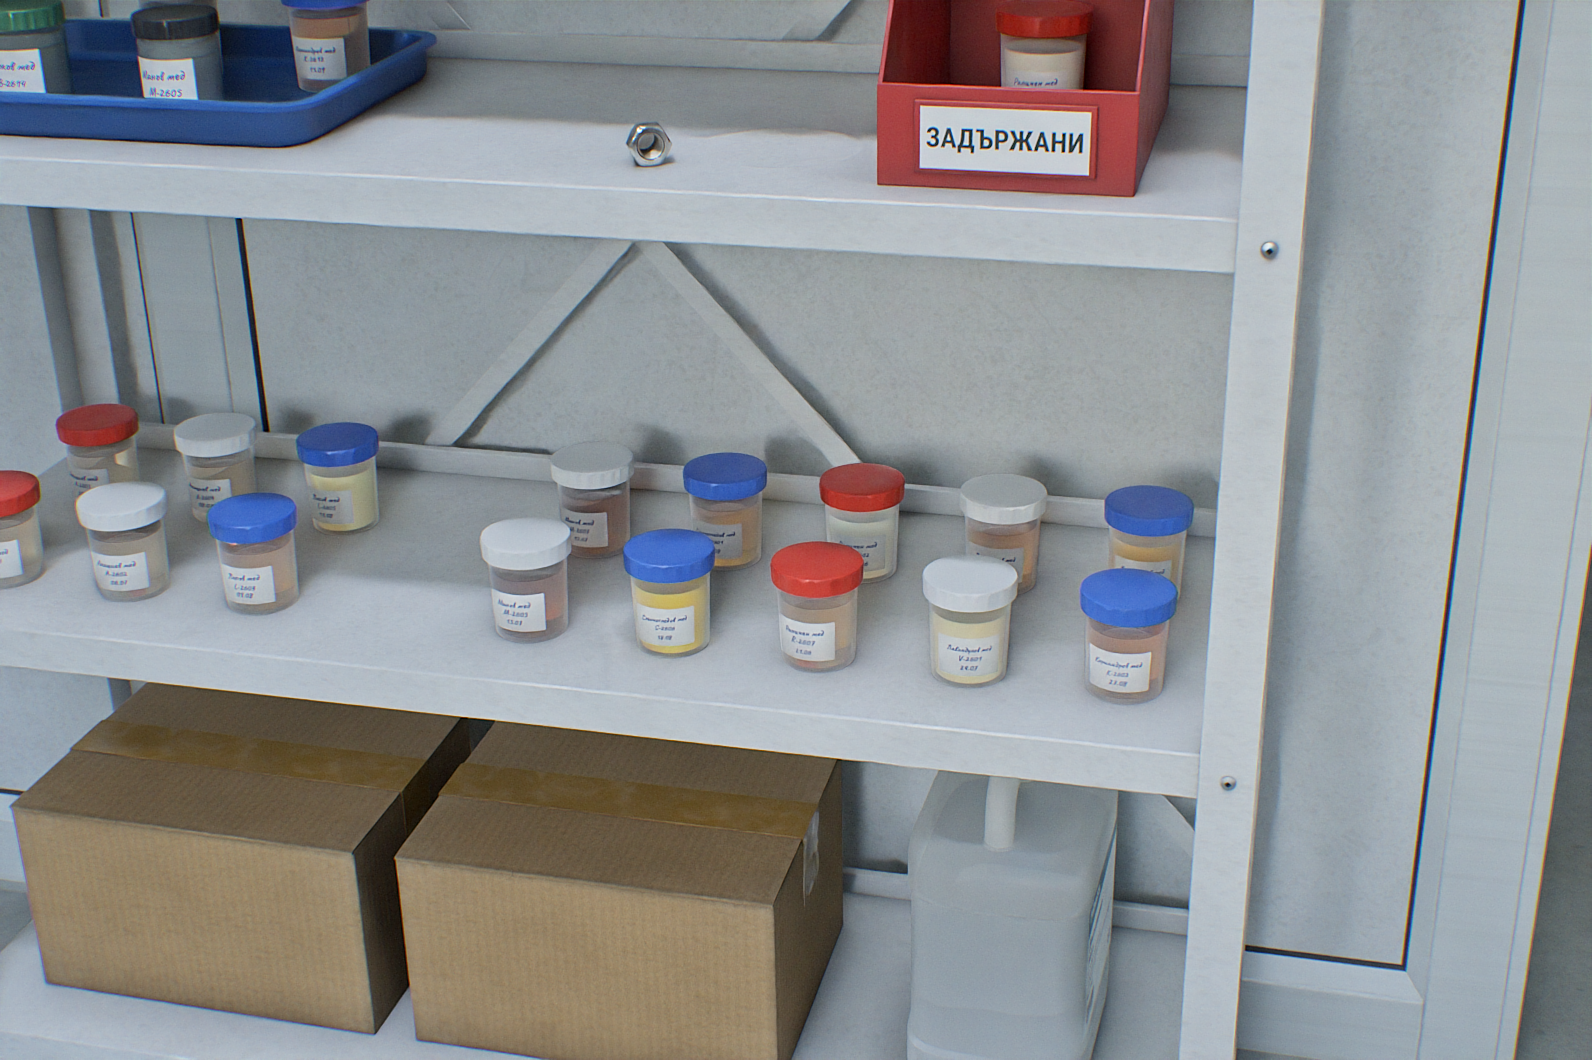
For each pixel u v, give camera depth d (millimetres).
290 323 1781
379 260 1736
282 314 1779
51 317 1748
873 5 1554
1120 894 1812
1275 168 1147
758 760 1681
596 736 1720
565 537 1443
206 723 1751
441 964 1598
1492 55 1464
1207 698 1286
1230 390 1204
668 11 1593
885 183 1240
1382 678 1673
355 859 1577
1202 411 1619
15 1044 1660
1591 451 1537
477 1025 1614
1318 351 1578
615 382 1730
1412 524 1615
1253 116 1139
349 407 1800
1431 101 1486
